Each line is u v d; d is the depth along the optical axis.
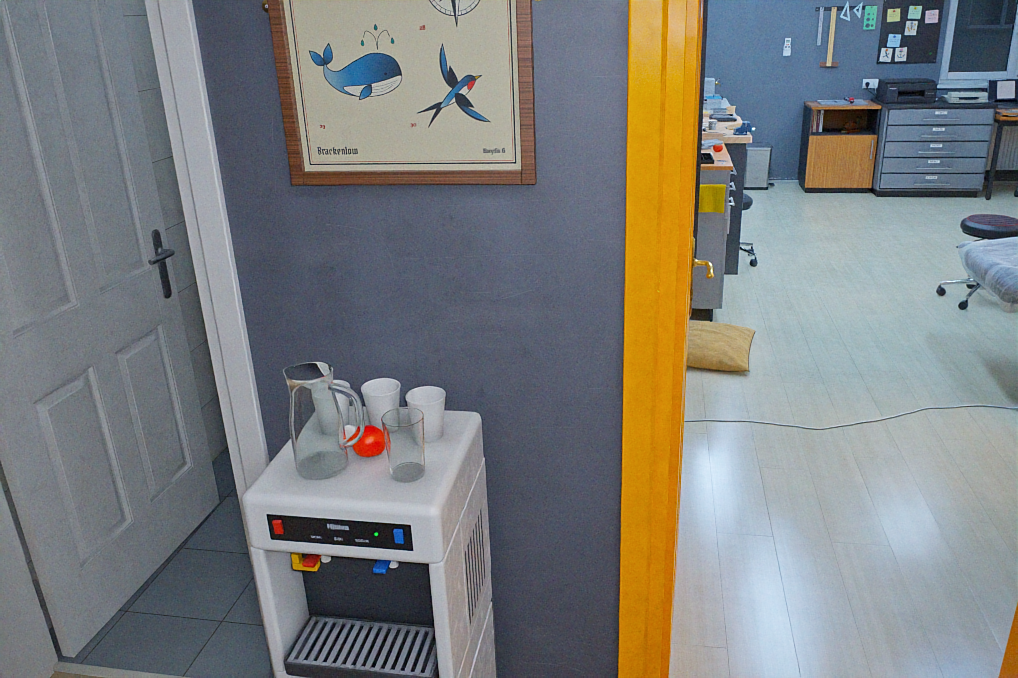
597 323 1.495
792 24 7.572
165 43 1.421
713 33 7.718
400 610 1.482
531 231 1.451
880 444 3.388
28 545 2.262
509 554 1.726
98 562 2.496
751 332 4.393
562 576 1.724
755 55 7.727
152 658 2.404
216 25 1.408
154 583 2.726
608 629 1.756
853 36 7.521
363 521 1.271
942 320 4.629
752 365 4.162
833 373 4.038
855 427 3.529
